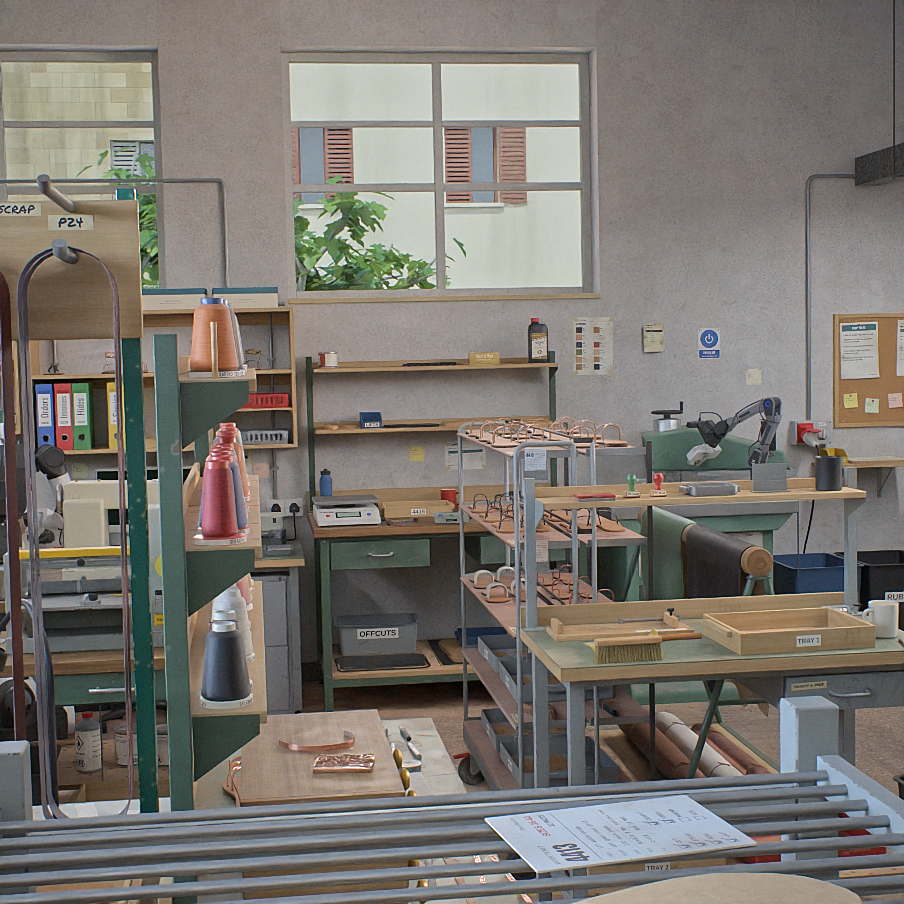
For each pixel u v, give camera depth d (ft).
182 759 6.233
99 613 14.934
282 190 23.977
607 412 24.978
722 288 25.095
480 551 22.241
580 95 25.129
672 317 25.013
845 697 12.909
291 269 24.655
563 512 17.583
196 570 6.273
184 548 6.176
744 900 1.705
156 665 14.135
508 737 17.310
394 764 6.888
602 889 13.011
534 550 14.275
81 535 17.044
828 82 25.088
